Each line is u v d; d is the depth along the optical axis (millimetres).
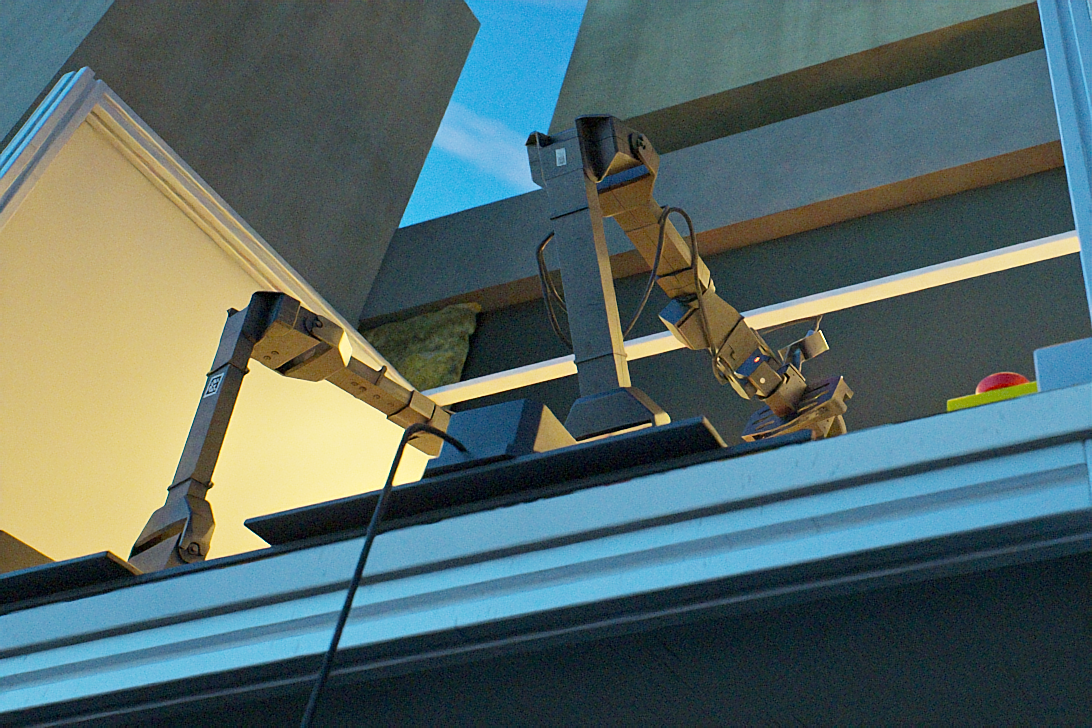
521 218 3493
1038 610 858
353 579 716
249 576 868
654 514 773
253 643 850
